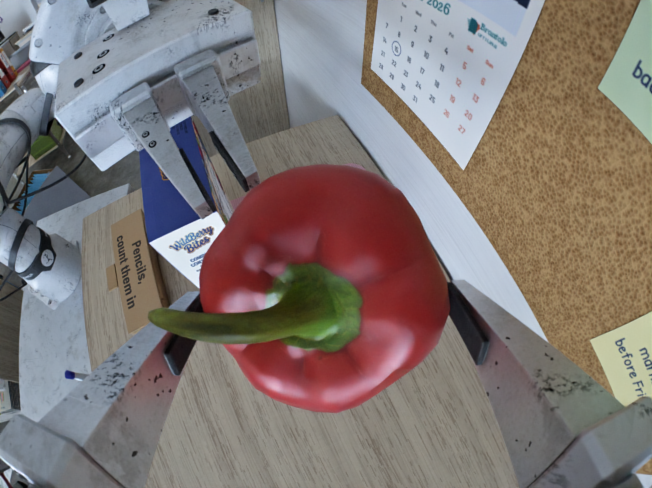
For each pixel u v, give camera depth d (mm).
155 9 131
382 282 75
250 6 585
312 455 301
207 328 63
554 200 188
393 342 76
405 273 73
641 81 81
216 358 355
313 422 320
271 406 329
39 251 434
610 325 158
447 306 80
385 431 313
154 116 112
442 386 334
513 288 282
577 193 164
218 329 64
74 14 108
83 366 463
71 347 479
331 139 518
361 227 72
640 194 112
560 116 152
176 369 73
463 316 82
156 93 126
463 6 176
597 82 111
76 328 499
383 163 474
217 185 301
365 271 76
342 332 82
